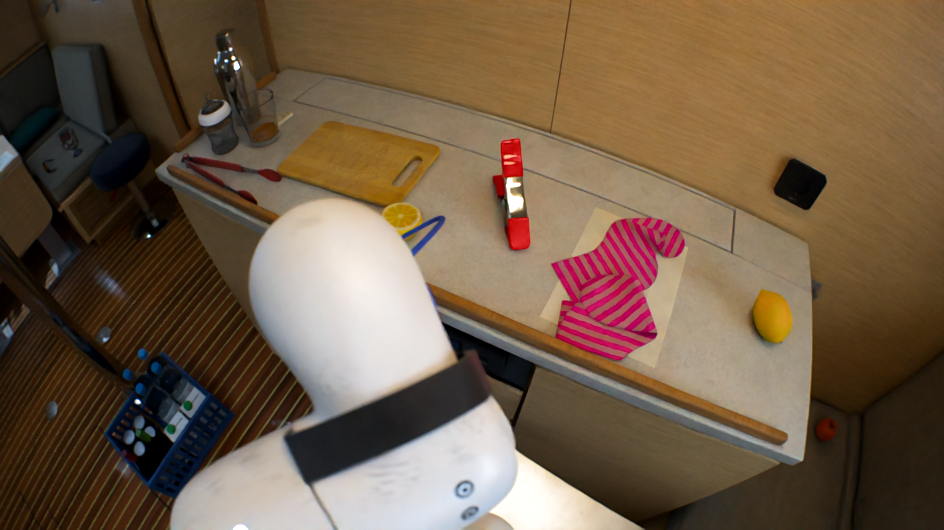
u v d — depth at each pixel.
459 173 0.752
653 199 0.738
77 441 1.186
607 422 0.639
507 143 0.636
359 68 0.926
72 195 1.522
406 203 0.647
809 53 0.476
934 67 0.344
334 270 0.164
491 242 0.661
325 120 0.849
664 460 0.657
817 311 0.797
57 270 1.682
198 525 0.131
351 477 0.150
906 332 0.674
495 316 0.560
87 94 1.480
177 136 1.601
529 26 0.689
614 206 0.721
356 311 0.162
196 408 1.191
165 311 1.598
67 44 1.527
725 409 0.485
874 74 0.426
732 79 0.583
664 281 0.630
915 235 0.539
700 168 0.734
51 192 1.423
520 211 0.639
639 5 0.573
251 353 1.518
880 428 0.766
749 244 0.687
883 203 0.552
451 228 0.675
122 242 1.822
